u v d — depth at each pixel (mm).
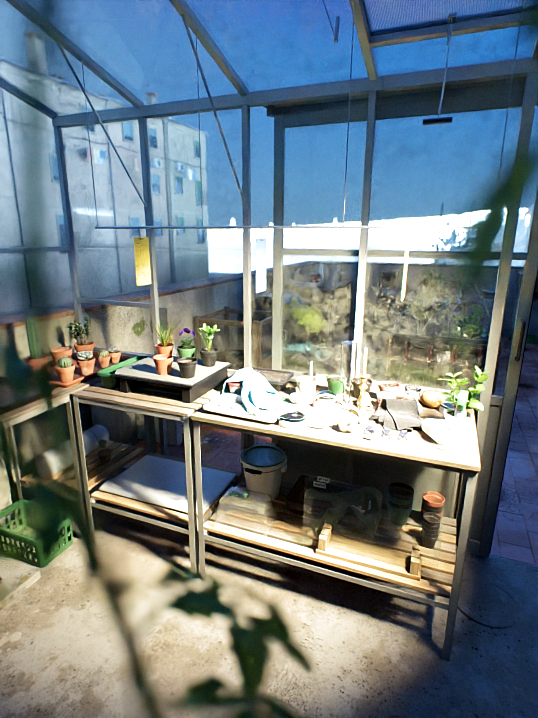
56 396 156
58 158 2394
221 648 1648
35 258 134
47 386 153
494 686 1514
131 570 2027
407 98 1801
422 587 1600
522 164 135
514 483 2753
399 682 1526
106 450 162
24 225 132
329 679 1535
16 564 2006
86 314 2735
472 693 1490
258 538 1854
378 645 1663
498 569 2043
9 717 1410
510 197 141
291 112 1985
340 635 1703
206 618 359
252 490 2105
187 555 2124
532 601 1866
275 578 1984
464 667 1580
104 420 159
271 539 1848
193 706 277
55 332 2527
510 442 3297
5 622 1754
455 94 1736
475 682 1527
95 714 1420
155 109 2106
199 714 1421
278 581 1967
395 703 1457
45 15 113
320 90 1811
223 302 4407
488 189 137
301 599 1871
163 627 1735
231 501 2110
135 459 3025
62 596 1881
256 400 1815
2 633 1706
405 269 1484
